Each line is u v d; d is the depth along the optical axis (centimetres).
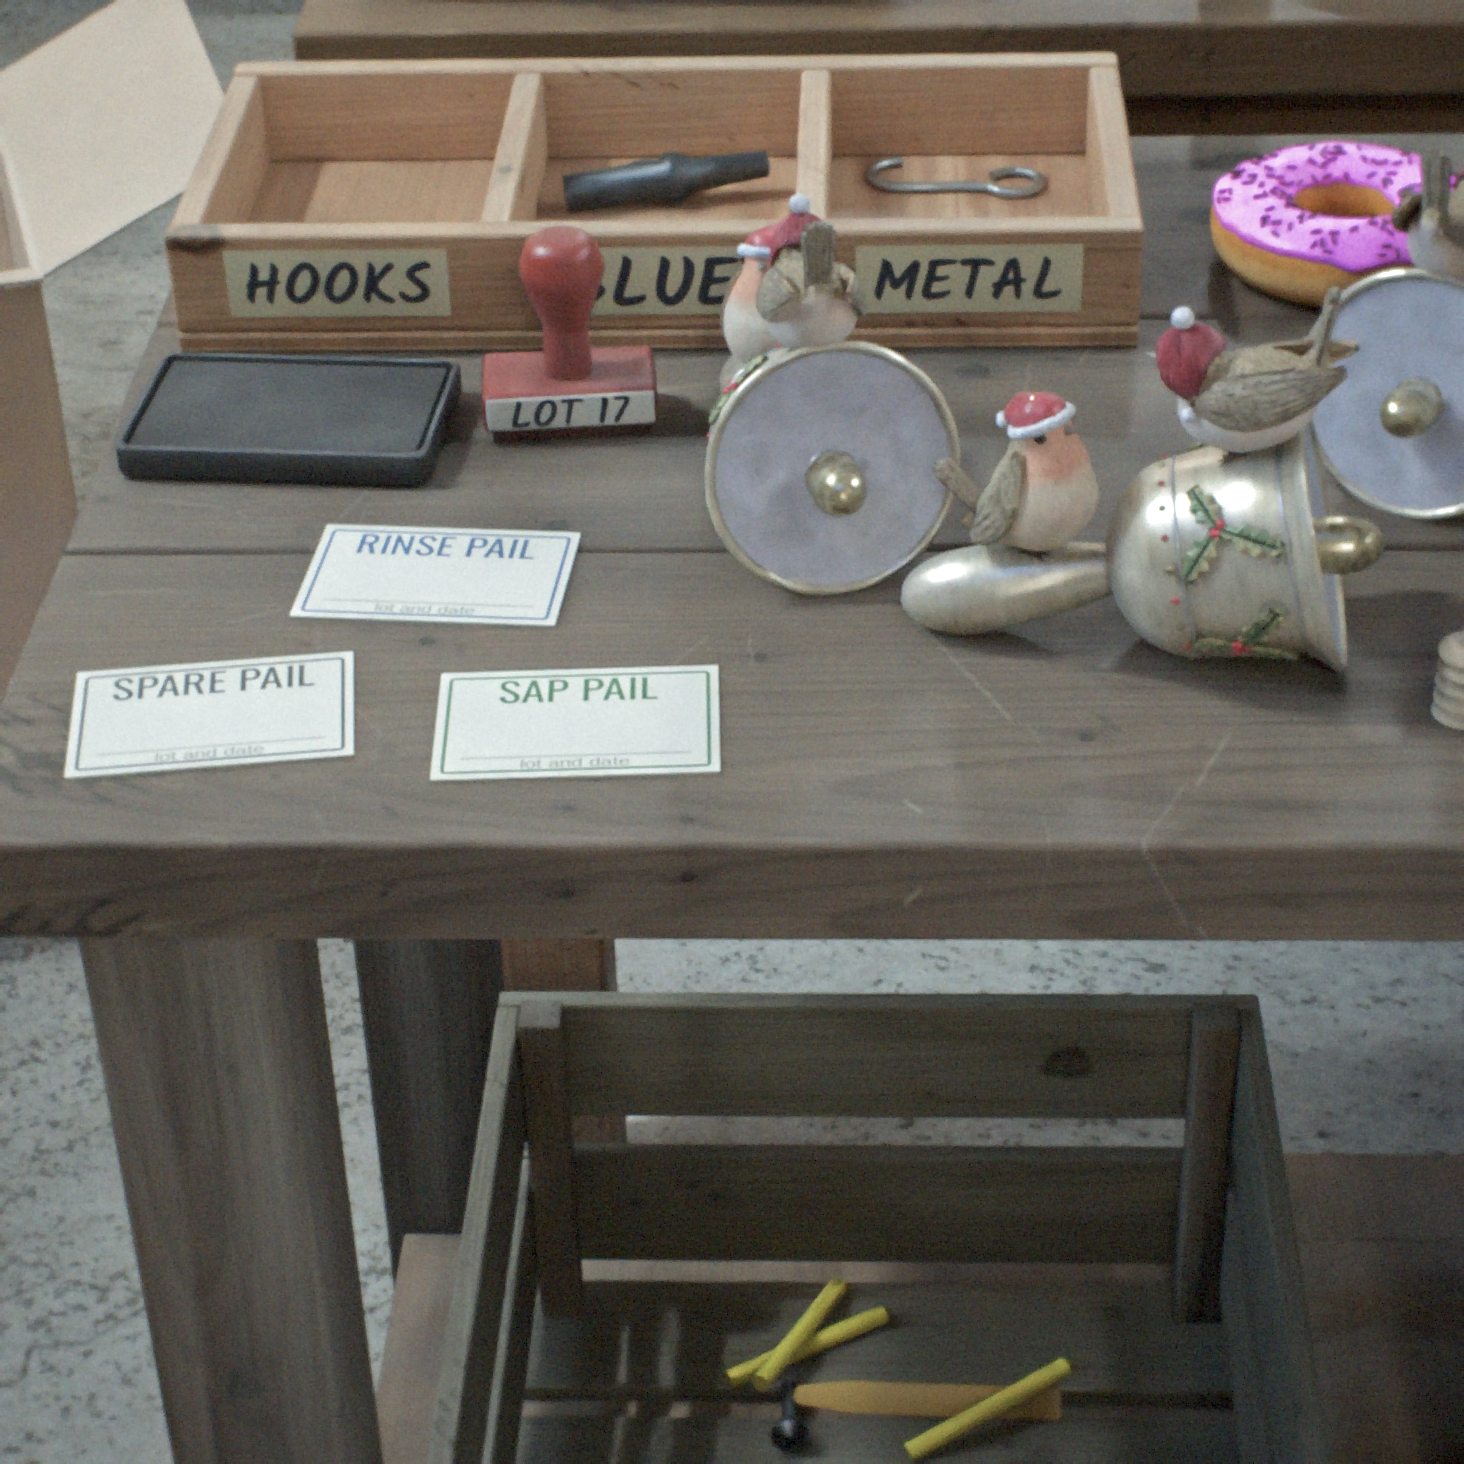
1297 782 97.1
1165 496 99.6
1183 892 95.6
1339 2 141.1
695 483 113.2
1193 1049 146.5
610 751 99.2
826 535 106.3
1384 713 100.1
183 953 100.9
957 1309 156.8
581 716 100.9
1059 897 95.9
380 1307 180.7
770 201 130.5
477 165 134.2
